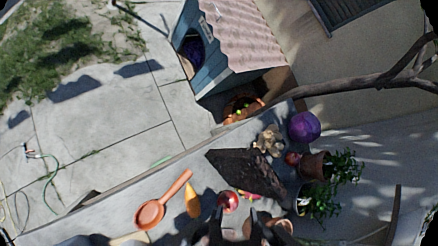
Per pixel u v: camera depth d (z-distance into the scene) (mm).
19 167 600
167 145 1243
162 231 372
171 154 1245
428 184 180
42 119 780
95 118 1003
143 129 1172
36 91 752
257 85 1833
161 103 1280
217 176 488
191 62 1417
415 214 121
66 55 903
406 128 559
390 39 583
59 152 824
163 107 1283
